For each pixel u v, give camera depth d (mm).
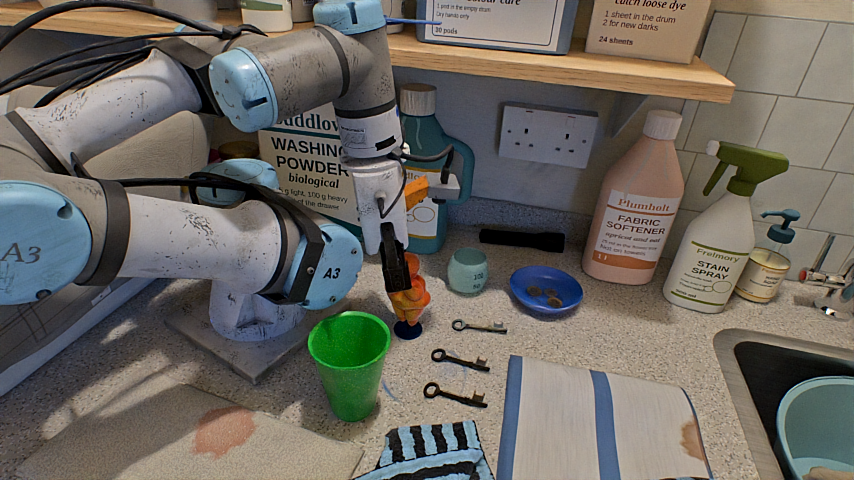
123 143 552
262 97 348
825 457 664
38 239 271
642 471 471
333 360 518
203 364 569
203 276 392
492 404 541
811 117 665
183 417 493
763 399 693
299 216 445
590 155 783
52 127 351
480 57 515
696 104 696
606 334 654
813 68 635
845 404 632
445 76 781
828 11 605
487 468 450
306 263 431
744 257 646
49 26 642
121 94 378
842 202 710
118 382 538
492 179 852
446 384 563
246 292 432
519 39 543
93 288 530
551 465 471
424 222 764
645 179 661
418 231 775
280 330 596
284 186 803
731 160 605
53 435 476
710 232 645
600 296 728
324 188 788
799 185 714
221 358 562
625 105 674
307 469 449
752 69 655
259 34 420
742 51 647
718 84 467
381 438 495
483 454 473
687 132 719
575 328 661
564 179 816
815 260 694
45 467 435
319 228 444
